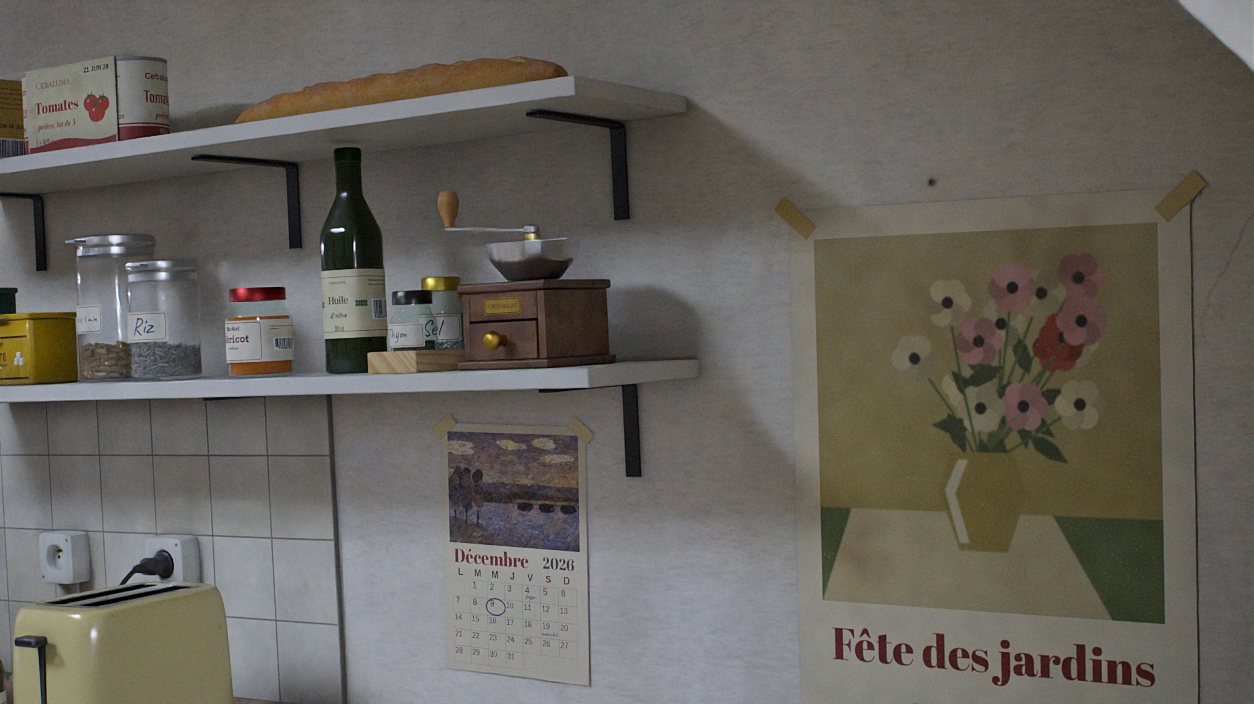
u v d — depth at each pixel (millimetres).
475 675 2064
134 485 2357
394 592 2126
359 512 2152
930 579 1746
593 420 1960
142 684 1925
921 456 1747
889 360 1762
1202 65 1586
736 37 1844
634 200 1920
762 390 1843
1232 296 1579
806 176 1806
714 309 1871
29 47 2453
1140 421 1627
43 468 2457
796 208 1811
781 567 1839
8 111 2274
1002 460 1701
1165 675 1622
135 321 2064
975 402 1714
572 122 1858
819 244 1799
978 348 1710
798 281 1814
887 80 1753
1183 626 1612
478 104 1751
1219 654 1597
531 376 1728
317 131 1879
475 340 1818
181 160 2100
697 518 1892
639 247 1919
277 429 2210
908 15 1739
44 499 2458
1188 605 1609
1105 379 1643
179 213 2302
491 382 1755
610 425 1948
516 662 2028
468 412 2055
